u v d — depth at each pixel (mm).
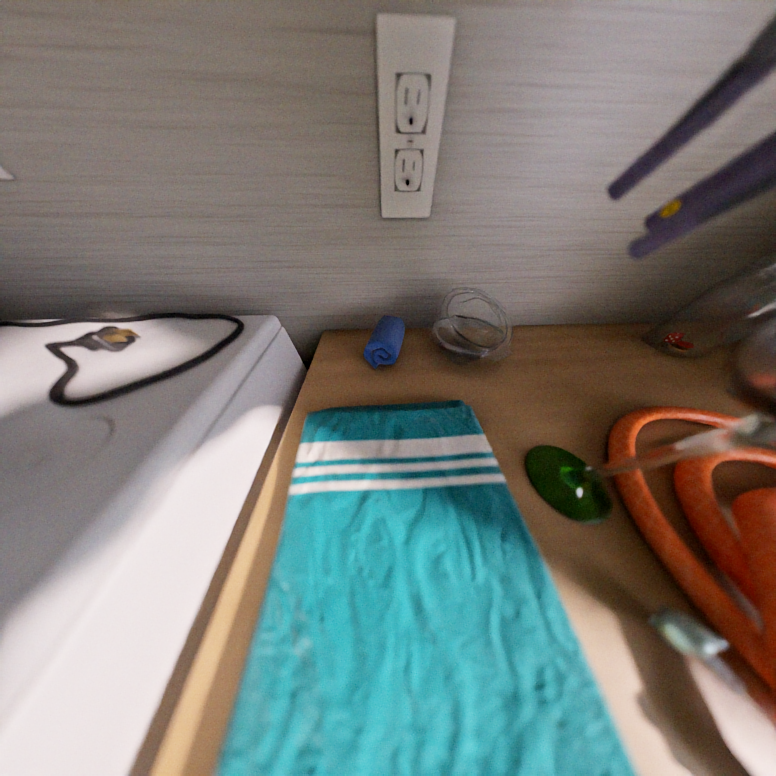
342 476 150
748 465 178
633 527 144
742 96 80
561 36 146
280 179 198
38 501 92
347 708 83
